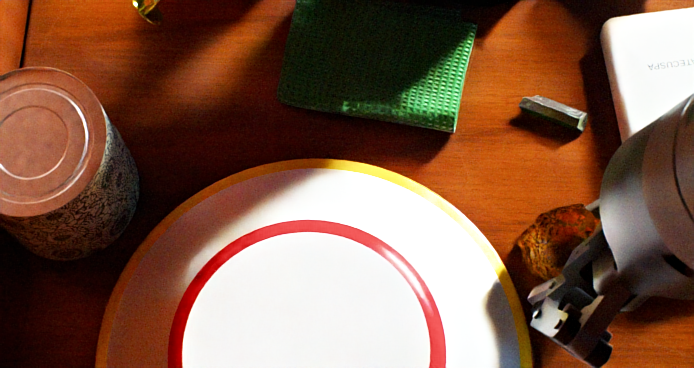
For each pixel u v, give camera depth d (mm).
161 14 685
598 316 534
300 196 652
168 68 704
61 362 658
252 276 616
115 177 632
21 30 713
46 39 714
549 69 690
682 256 470
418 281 613
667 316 645
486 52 695
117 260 673
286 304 611
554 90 686
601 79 686
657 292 514
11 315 667
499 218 667
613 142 675
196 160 687
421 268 620
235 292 614
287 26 707
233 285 615
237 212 652
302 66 684
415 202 661
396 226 638
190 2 715
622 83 667
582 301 591
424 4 706
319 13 691
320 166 673
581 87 686
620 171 502
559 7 700
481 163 676
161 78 703
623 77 668
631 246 499
